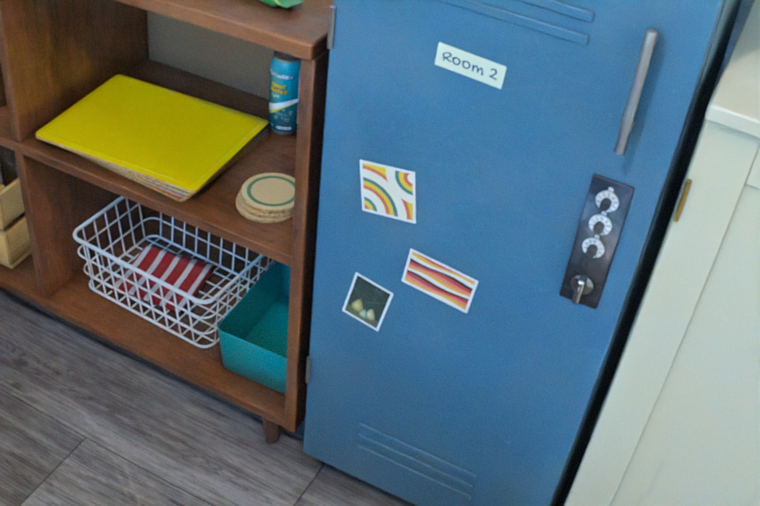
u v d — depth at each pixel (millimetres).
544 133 968
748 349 999
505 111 976
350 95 1058
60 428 1571
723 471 1110
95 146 1379
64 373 1667
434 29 961
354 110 1067
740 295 968
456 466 1327
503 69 949
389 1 967
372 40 1004
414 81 1008
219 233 1303
